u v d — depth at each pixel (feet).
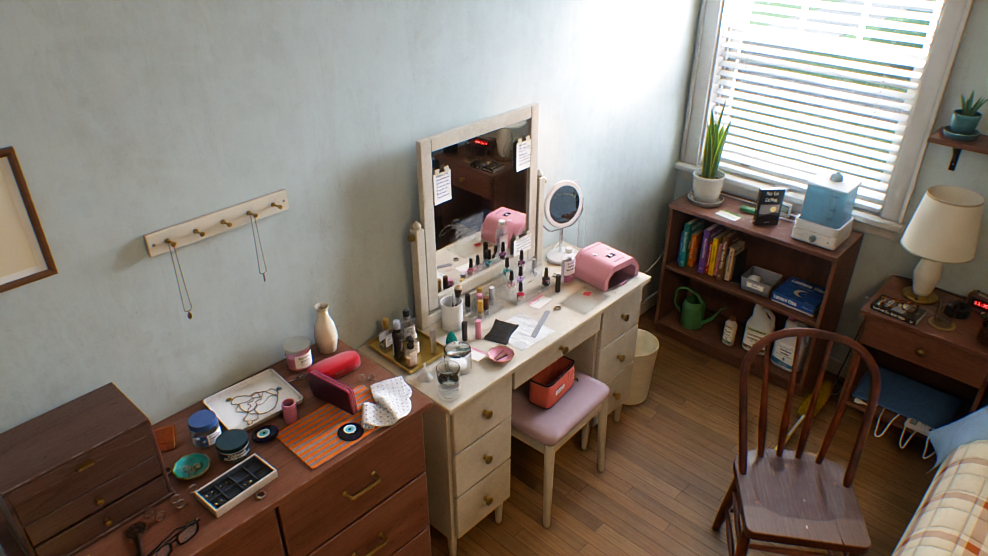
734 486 8.061
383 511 6.684
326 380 6.362
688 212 10.962
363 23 6.491
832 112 10.122
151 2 5.119
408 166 7.516
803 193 10.751
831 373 11.431
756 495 7.385
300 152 6.480
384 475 6.502
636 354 10.996
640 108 10.502
